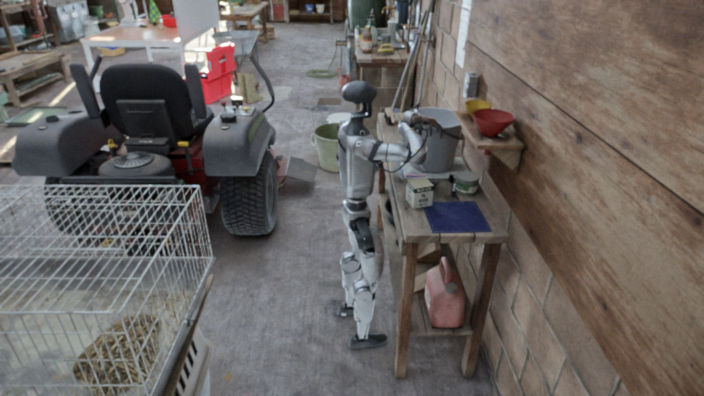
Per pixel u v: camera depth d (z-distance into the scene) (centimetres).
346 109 550.7
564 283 128.9
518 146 156.4
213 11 697.1
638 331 96.8
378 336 226.2
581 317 119.8
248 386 203.3
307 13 1143.9
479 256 226.8
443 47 304.5
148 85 254.9
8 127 485.6
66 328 140.4
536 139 147.1
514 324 180.9
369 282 202.5
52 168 247.3
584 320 118.4
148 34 602.1
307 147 445.5
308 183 377.9
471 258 240.9
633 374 98.5
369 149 167.2
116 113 266.9
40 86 586.6
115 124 272.8
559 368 142.7
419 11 389.2
